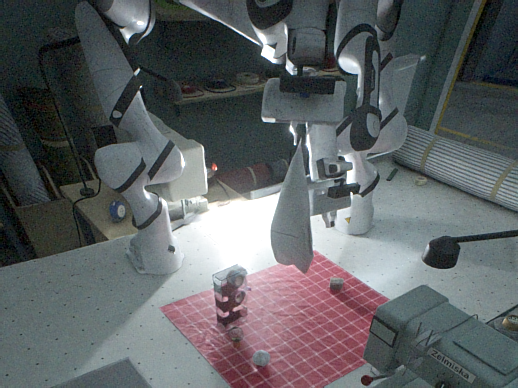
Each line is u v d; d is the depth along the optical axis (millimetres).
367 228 1703
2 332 1226
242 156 3596
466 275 1511
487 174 1842
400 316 904
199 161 1566
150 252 1405
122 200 1820
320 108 1017
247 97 3323
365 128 1200
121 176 1202
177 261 1474
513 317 1039
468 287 1460
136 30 1142
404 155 2103
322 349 1224
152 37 2774
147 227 1342
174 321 1289
